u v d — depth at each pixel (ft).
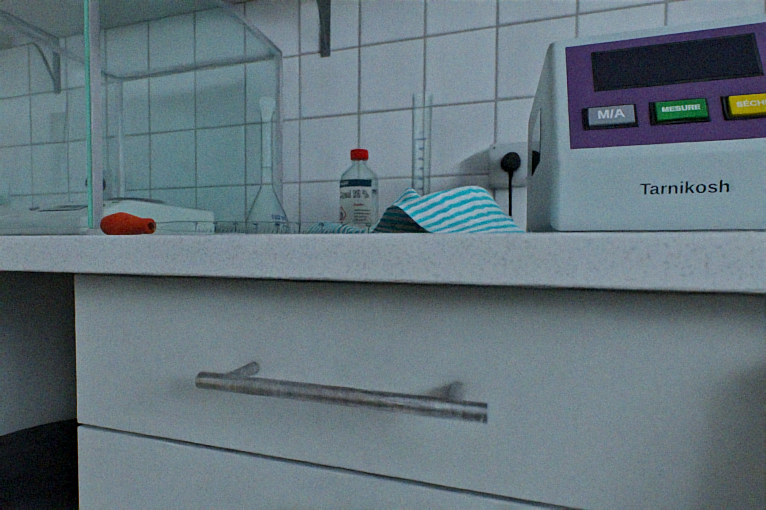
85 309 1.214
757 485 0.750
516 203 2.712
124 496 1.194
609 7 2.518
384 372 0.950
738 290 0.641
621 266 0.686
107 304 1.188
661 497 0.795
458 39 2.784
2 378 2.757
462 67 2.783
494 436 0.883
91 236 1.027
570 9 2.580
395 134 2.933
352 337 0.971
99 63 1.556
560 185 1.165
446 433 0.913
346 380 0.979
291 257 0.864
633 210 1.113
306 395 0.850
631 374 0.803
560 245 0.712
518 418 0.867
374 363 0.957
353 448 0.979
